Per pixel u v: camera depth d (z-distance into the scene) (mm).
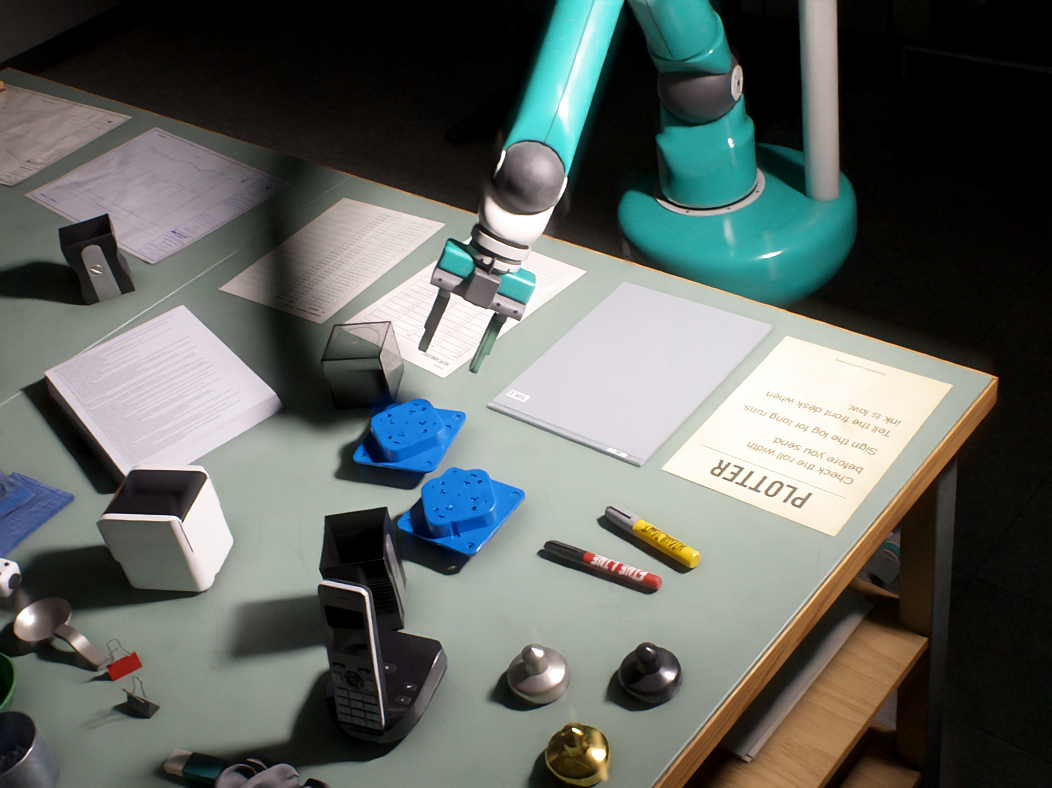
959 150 3619
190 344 1778
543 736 1216
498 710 1248
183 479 1416
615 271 1803
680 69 1874
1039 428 2713
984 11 3339
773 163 2081
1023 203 3366
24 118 2568
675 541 1357
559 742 1181
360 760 1229
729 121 1933
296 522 1507
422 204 2039
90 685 1361
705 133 1947
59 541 1550
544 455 1526
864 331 3061
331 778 1219
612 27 1496
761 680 1256
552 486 1482
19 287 2045
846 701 1670
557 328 1721
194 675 1348
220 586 1444
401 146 4199
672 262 1954
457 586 1385
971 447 2703
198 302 1921
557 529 1427
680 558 1345
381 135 4284
